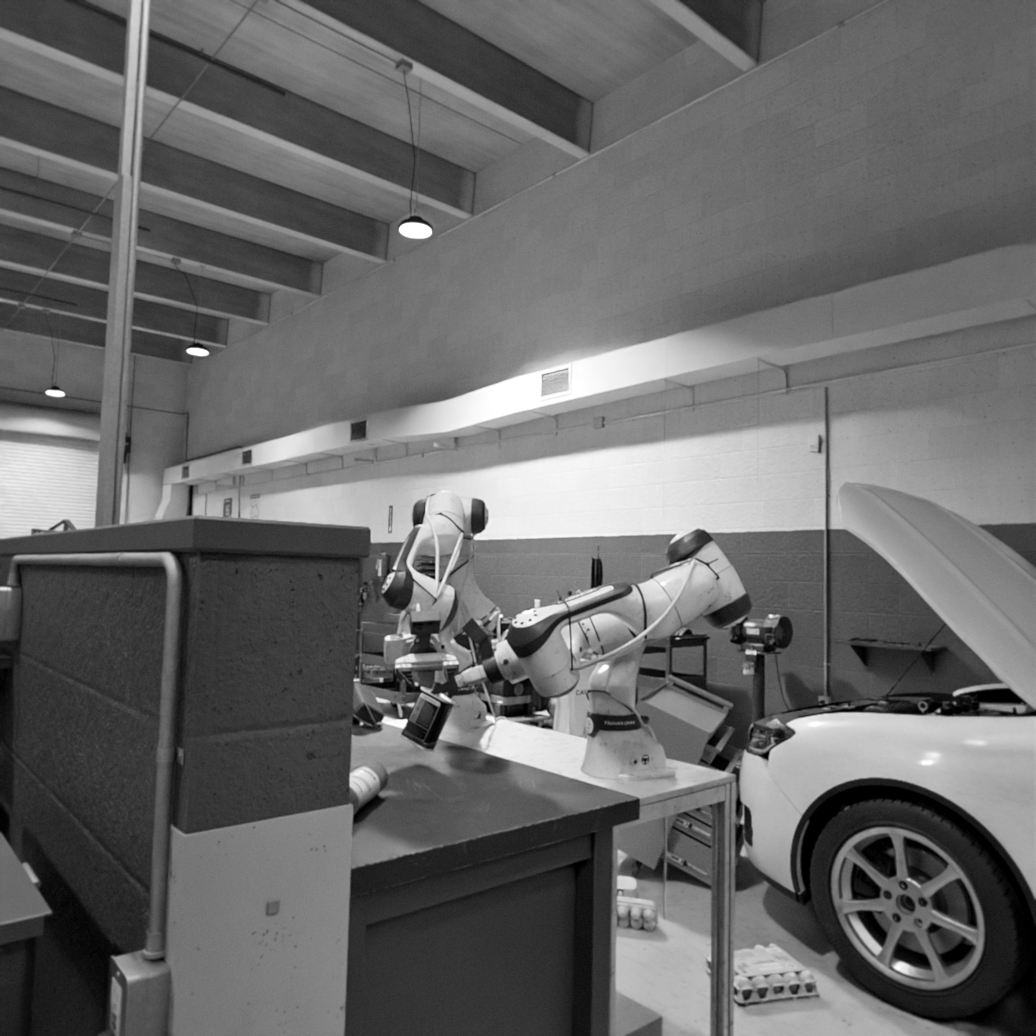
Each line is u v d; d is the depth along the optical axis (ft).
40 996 4.383
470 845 3.904
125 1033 2.753
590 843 4.620
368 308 36.051
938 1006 7.712
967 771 7.702
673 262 22.858
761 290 20.597
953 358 16.848
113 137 27.830
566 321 26.095
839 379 18.742
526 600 26.712
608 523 24.124
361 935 3.611
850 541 18.383
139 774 3.321
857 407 18.459
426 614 5.883
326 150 26.435
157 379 53.103
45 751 4.671
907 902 8.165
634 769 6.069
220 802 2.959
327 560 3.276
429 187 29.104
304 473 39.888
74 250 38.044
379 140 27.690
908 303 16.236
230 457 43.861
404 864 3.656
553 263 26.757
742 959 8.499
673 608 5.023
